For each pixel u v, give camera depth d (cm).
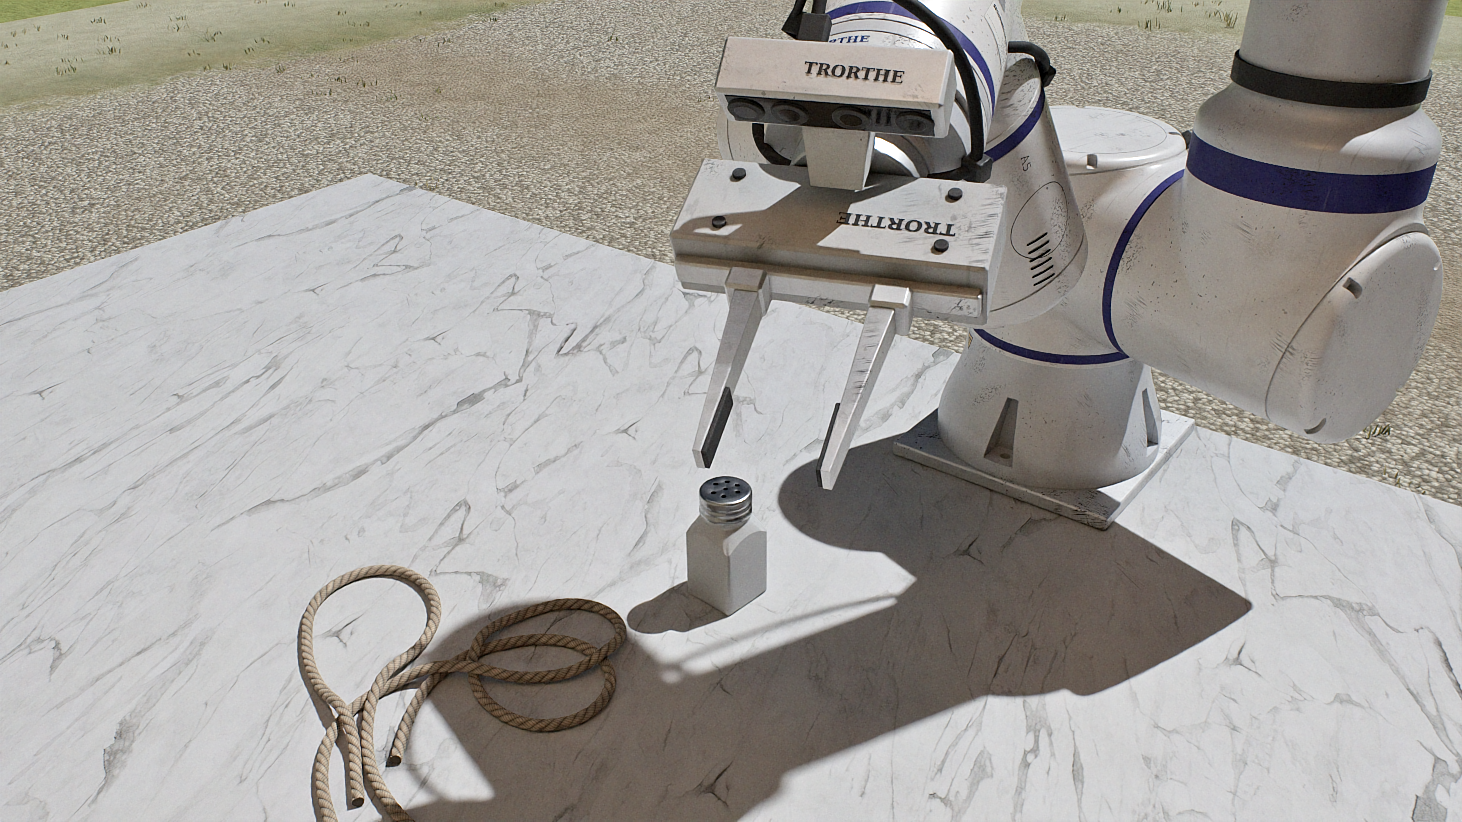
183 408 122.9
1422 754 80.8
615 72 512.6
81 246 349.9
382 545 102.3
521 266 153.6
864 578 97.8
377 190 178.7
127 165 412.8
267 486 110.3
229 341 136.0
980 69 55.0
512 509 106.8
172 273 152.8
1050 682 87.1
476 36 572.5
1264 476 110.1
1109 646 90.4
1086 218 95.0
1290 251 81.8
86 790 79.3
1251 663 88.7
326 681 88.0
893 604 94.9
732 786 79.0
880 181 52.3
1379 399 88.8
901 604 94.9
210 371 129.8
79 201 382.4
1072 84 489.5
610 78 504.2
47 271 334.4
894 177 52.3
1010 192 64.0
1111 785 78.8
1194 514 105.1
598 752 81.7
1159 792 78.2
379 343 135.2
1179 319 89.0
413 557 100.8
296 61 534.8
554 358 131.6
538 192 385.4
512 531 103.9
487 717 84.7
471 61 531.3
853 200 51.8
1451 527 103.0
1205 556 99.9
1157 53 531.9
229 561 100.6
